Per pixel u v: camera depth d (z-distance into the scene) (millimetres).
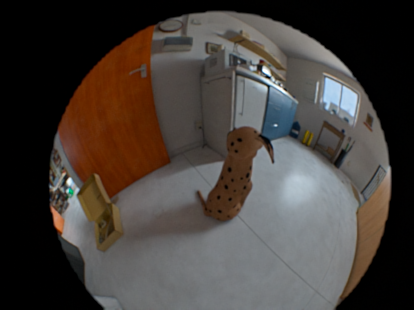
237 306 212
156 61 258
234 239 504
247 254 438
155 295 204
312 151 1452
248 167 403
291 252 401
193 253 442
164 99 626
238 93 557
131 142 581
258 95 658
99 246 219
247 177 427
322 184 790
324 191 714
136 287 194
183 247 461
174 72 461
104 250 258
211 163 988
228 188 460
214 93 661
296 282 245
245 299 243
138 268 302
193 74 574
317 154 1393
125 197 667
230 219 575
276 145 1380
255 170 920
